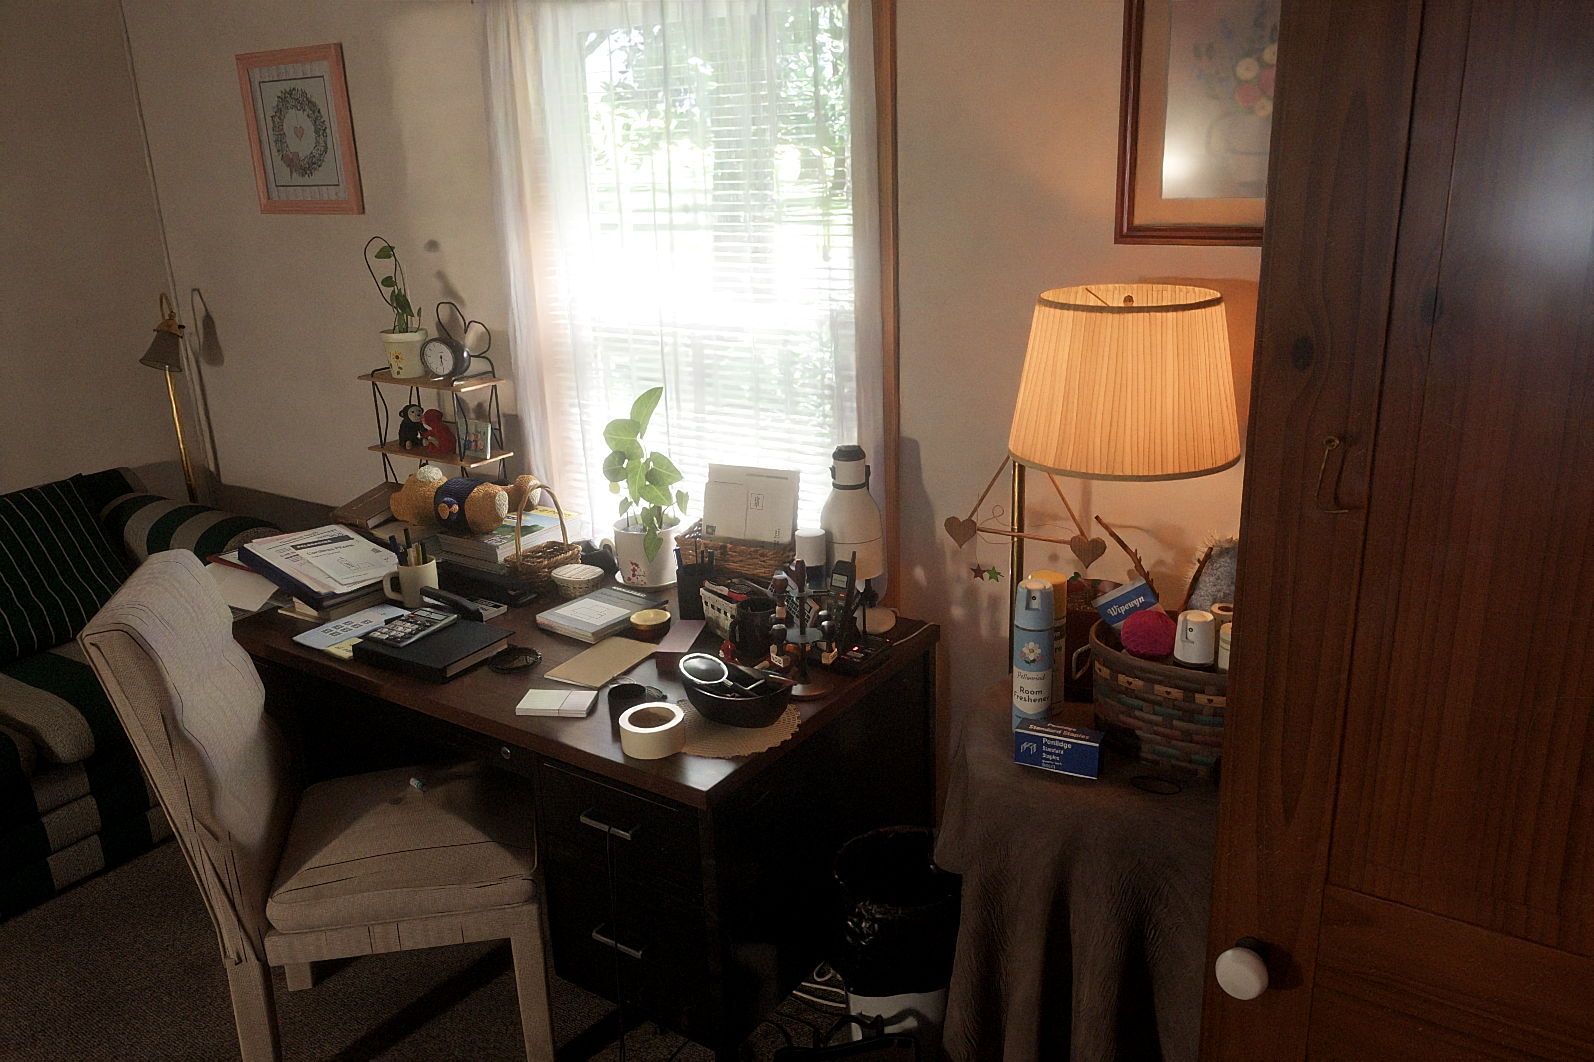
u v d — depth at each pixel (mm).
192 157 3566
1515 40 986
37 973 2644
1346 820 1245
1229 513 2108
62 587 3205
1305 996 1317
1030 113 2116
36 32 3395
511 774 2458
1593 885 1125
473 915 2151
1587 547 1054
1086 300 1996
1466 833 1177
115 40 3569
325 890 2110
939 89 2199
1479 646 1125
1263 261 1138
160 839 3091
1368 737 1209
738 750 1965
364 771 2688
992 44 2121
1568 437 1040
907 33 2205
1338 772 1236
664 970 2058
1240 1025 1372
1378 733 1202
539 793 2126
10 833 2788
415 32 2910
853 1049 2048
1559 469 1050
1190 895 1729
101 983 2604
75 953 2706
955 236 2259
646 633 2418
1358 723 1211
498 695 2200
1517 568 1089
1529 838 1146
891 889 2301
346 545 2724
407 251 3140
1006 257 2213
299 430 3634
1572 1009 1163
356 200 3162
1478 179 1026
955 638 2502
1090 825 1727
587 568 2686
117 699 1933
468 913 2152
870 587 2470
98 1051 2405
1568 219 998
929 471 2429
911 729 2425
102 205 3605
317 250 3351
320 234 3324
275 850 2257
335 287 3350
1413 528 1129
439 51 2882
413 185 3059
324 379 3494
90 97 3535
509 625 2521
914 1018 2119
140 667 1922
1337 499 1158
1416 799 1195
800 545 2302
